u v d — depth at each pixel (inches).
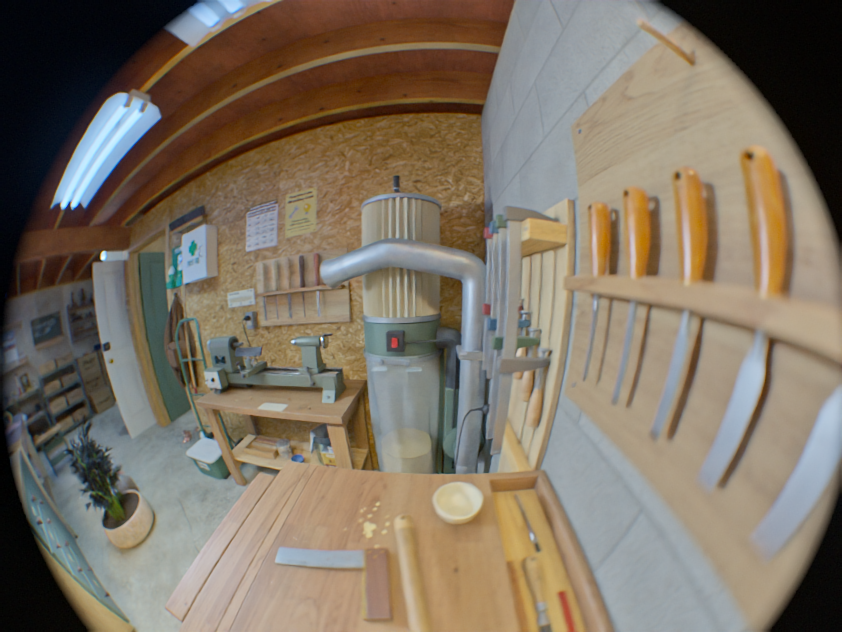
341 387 49.55
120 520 19.82
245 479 55.08
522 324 22.64
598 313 11.94
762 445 2.36
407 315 37.30
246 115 29.66
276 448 54.03
